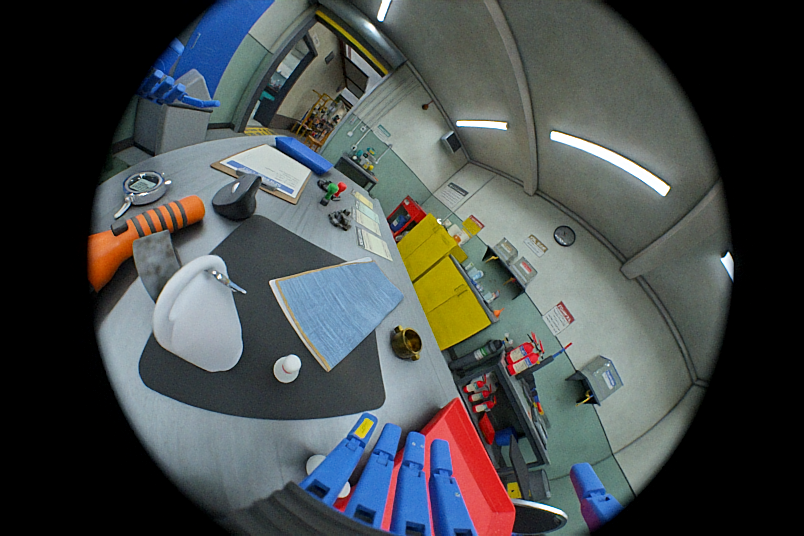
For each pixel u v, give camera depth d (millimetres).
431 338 356
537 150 1108
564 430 482
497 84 752
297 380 98
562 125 593
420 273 2101
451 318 1516
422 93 1586
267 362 86
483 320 1281
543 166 1211
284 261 176
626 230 515
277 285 145
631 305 486
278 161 283
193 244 62
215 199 95
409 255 2382
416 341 271
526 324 1351
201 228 75
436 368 282
